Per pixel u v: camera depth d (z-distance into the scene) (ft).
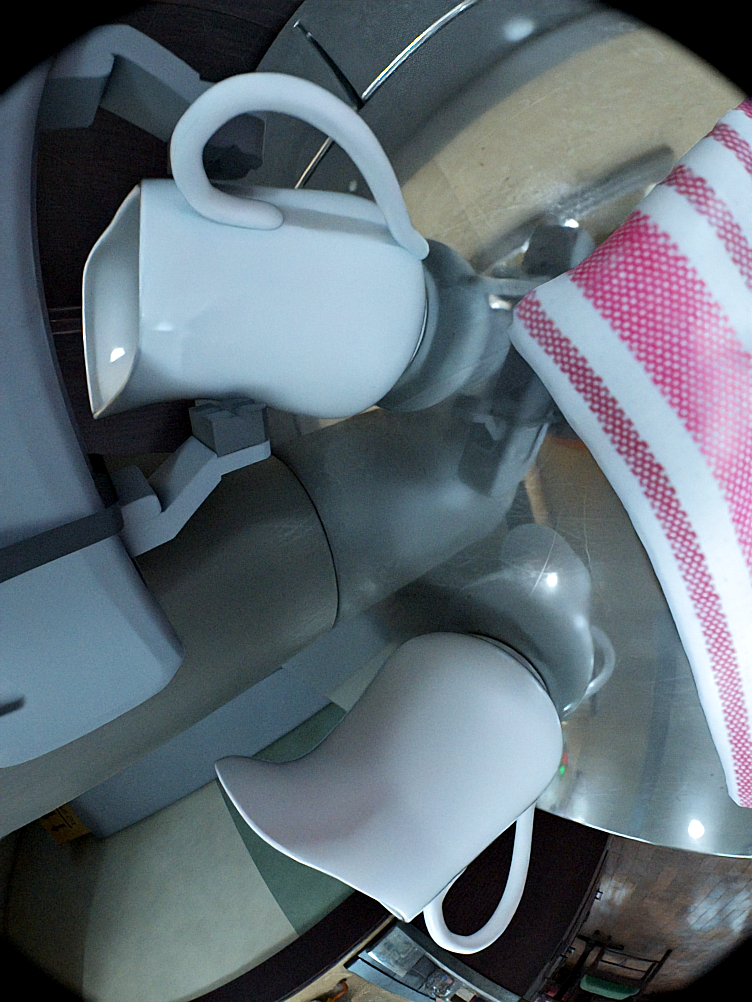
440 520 0.403
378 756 0.238
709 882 1.292
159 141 0.484
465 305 0.289
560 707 0.329
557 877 1.632
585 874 1.537
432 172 0.248
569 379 0.197
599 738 0.292
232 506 0.509
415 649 0.357
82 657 0.165
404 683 0.311
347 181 0.329
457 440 0.351
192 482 0.218
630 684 0.257
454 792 0.210
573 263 0.200
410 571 0.473
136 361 0.176
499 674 0.288
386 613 0.552
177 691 0.410
